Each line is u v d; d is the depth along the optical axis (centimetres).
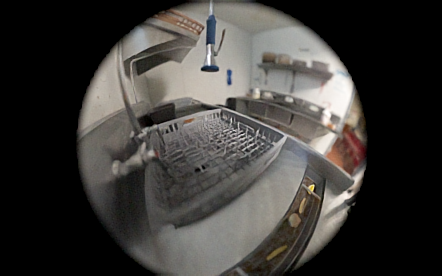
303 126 100.0
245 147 37.7
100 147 7.5
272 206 18.4
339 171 14.9
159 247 8.5
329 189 16.0
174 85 112.2
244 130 50.2
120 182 11.1
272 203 19.1
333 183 17.0
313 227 9.5
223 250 10.5
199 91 143.4
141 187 19.6
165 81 99.9
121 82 9.5
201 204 12.4
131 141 23.3
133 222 8.3
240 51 130.9
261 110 158.7
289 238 11.7
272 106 135.2
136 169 14.0
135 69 37.5
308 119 86.8
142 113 43.5
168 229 13.2
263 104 149.1
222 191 14.5
